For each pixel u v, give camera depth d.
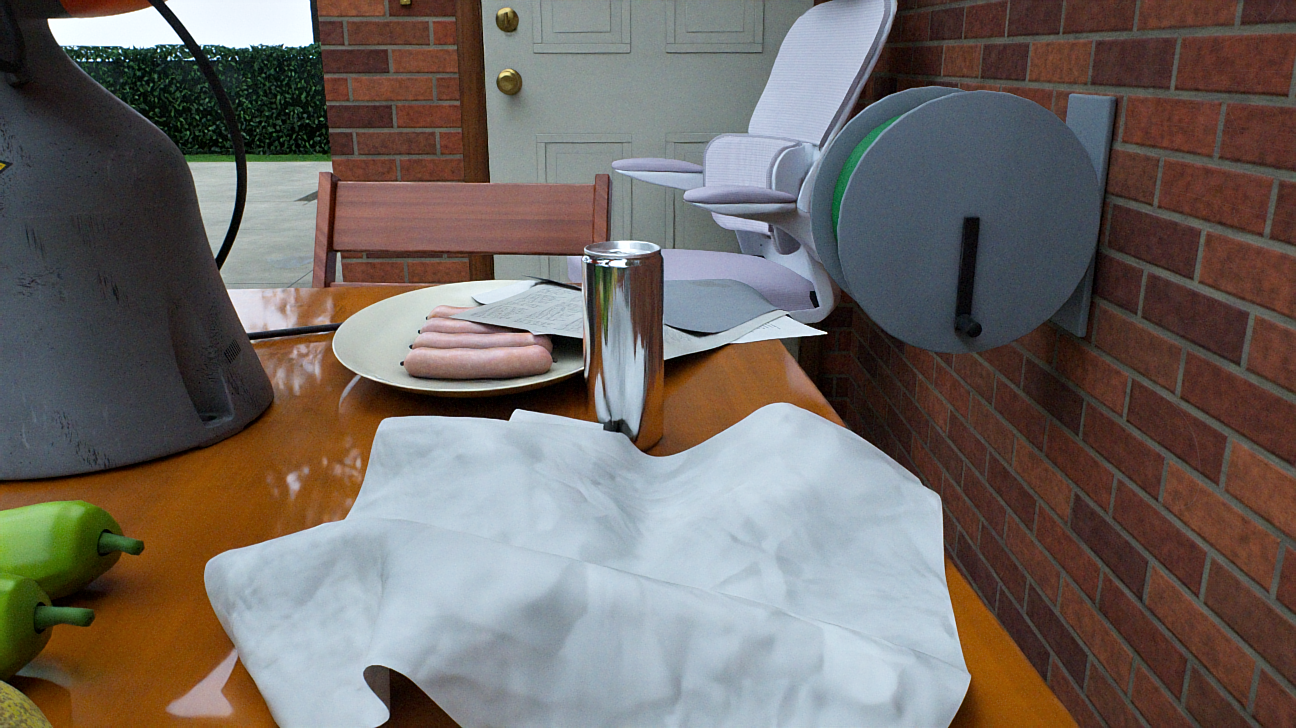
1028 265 1.294
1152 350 1.202
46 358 0.614
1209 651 1.092
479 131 2.558
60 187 0.609
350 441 0.680
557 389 0.785
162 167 0.659
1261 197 0.996
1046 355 1.500
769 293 2.045
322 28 2.484
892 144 1.244
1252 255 1.011
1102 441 1.329
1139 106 1.226
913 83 2.154
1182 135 1.133
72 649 0.442
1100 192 1.308
